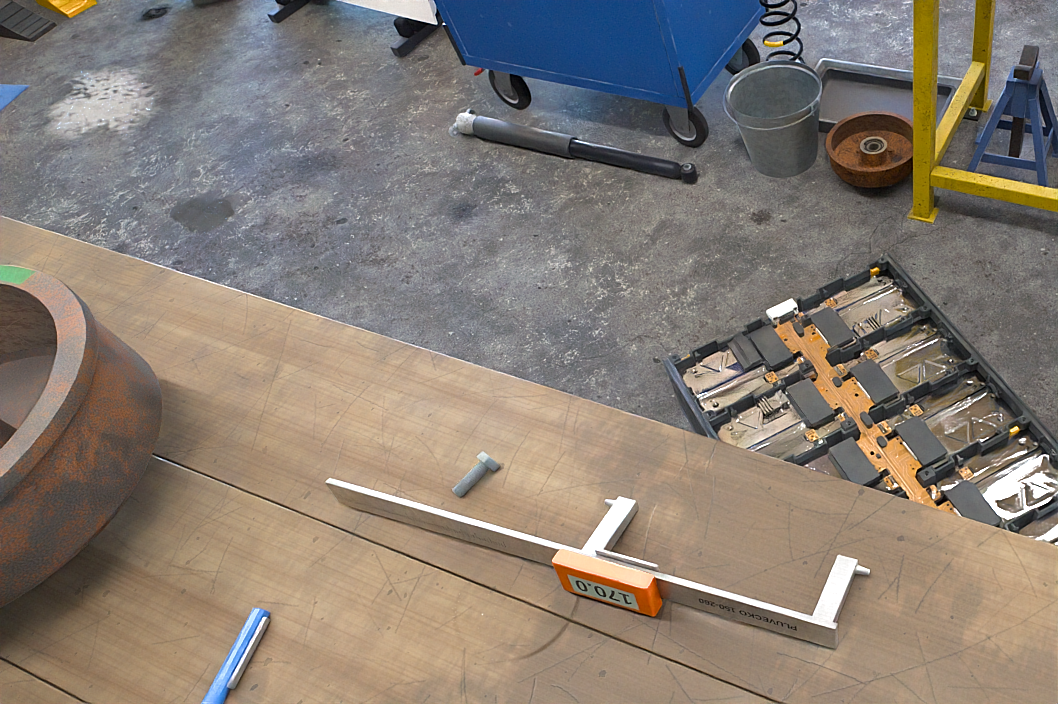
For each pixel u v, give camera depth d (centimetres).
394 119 228.6
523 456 52.5
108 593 49.1
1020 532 131.5
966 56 226.8
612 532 47.5
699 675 43.9
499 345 179.8
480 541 48.3
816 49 233.2
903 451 141.4
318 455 53.6
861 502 48.9
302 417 55.5
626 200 203.3
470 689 44.3
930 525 47.8
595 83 200.4
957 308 176.5
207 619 47.7
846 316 159.0
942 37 232.3
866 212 195.0
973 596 45.2
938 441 141.7
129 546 50.8
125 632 47.6
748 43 218.0
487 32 200.4
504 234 199.5
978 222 190.6
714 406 149.7
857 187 199.9
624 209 201.5
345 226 205.1
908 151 198.5
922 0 148.9
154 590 49.0
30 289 49.2
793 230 193.6
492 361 177.4
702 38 191.4
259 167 220.9
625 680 44.0
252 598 48.2
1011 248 185.1
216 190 217.1
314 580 48.6
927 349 153.2
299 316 60.7
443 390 55.9
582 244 195.6
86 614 48.4
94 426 46.2
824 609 43.7
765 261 188.3
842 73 221.4
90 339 46.9
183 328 60.9
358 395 56.2
